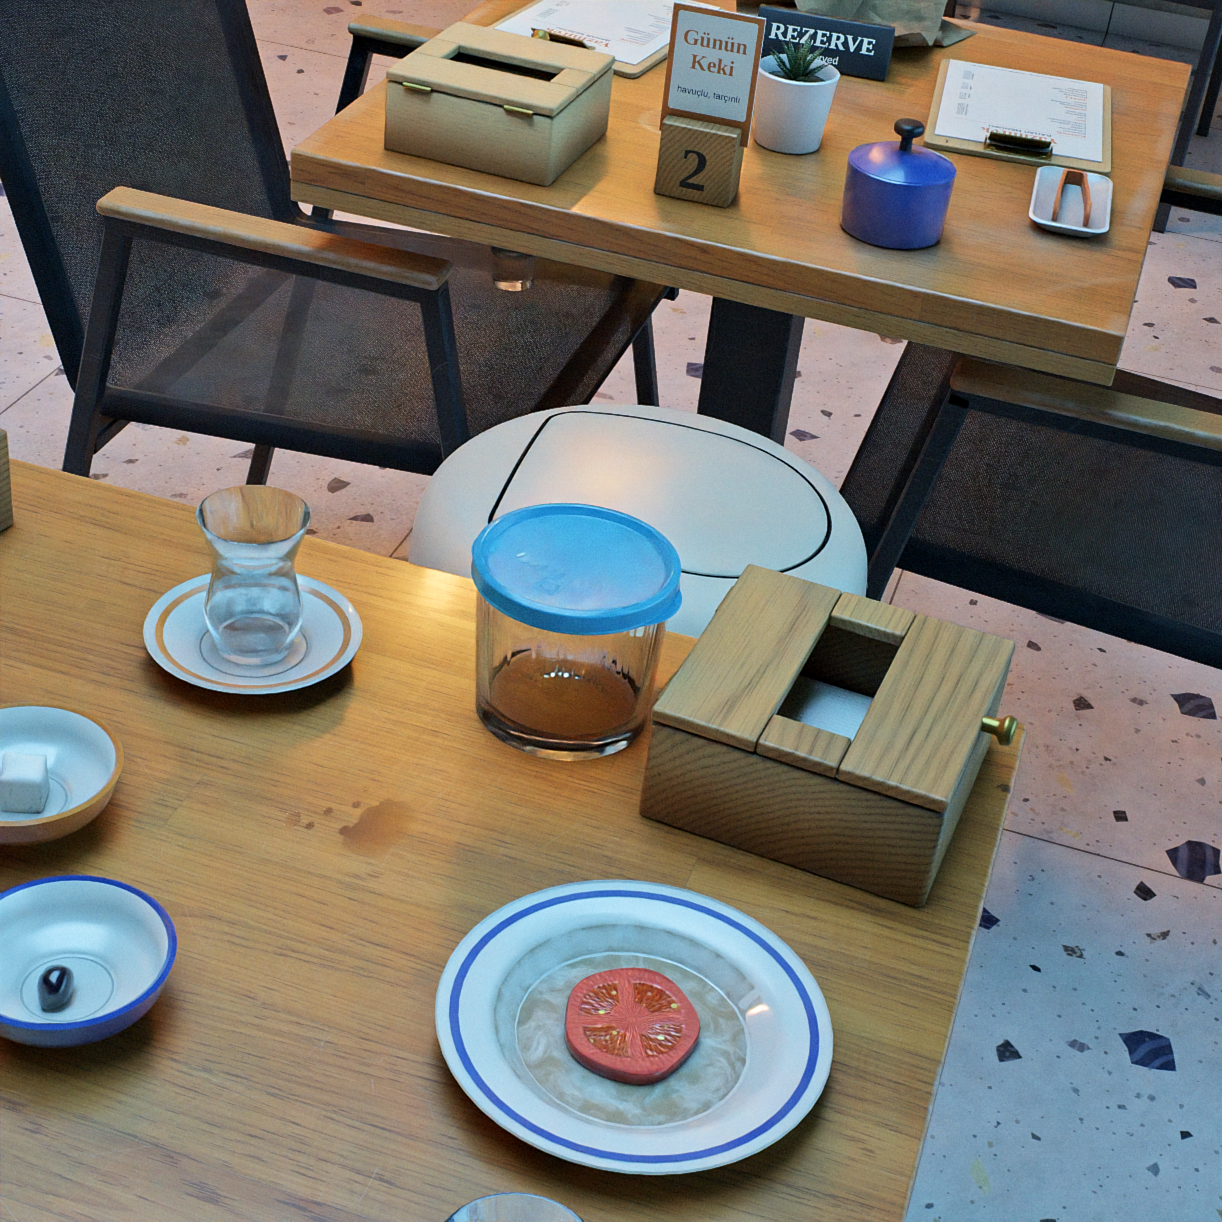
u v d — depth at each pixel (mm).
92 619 1097
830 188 1700
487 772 1022
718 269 1595
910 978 929
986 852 1009
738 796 975
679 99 1626
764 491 1323
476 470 1325
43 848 945
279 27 4078
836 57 1933
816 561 1279
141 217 1753
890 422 1982
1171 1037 1970
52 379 2816
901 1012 911
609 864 974
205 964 893
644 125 1778
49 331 2930
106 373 1884
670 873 973
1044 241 1652
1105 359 1535
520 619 986
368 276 1728
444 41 1708
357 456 1887
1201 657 1769
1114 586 1808
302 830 972
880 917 962
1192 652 1770
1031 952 2050
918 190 1578
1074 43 2086
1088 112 1895
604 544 1038
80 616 1098
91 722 978
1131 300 1573
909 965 936
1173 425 1610
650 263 1611
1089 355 1537
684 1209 808
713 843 994
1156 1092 1908
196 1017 867
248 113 2215
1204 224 3695
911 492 1720
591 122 1706
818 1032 871
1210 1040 1971
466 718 1057
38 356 2866
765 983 895
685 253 1596
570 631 981
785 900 965
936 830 941
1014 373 1656
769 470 1351
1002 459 1971
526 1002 885
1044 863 2166
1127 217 1712
